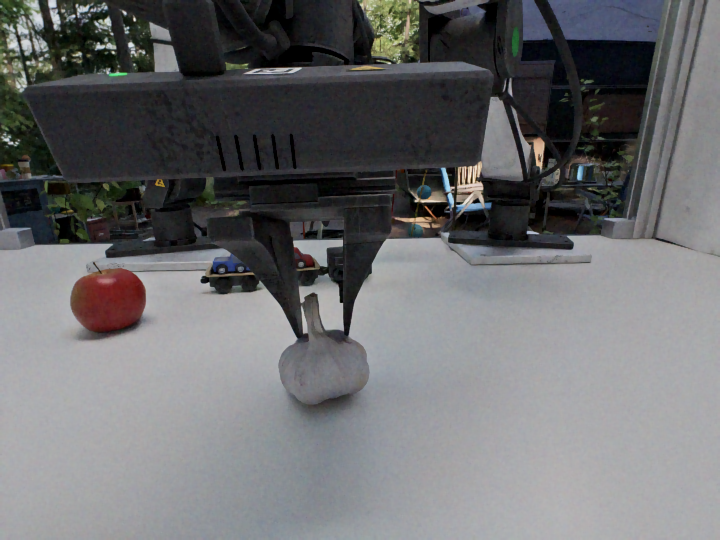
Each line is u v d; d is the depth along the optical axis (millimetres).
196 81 95
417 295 444
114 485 189
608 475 192
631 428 224
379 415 238
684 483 186
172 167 106
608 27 4097
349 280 209
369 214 157
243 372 288
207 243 623
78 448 214
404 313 393
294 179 156
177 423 233
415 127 103
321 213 183
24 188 3225
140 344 334
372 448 211
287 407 247
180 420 236
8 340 344
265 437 221
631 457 203
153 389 268
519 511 173
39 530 167
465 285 476
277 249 198
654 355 305
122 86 95
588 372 282
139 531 166
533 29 3959
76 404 253
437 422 231
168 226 597
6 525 169
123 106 97
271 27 155
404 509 174
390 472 195
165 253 600
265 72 104
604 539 160
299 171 109
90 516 173
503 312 393
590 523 167
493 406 245
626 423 228
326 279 506
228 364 299
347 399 254
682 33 625
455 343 329
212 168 107
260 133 102
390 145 105
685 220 663
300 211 165
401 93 98
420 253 636
